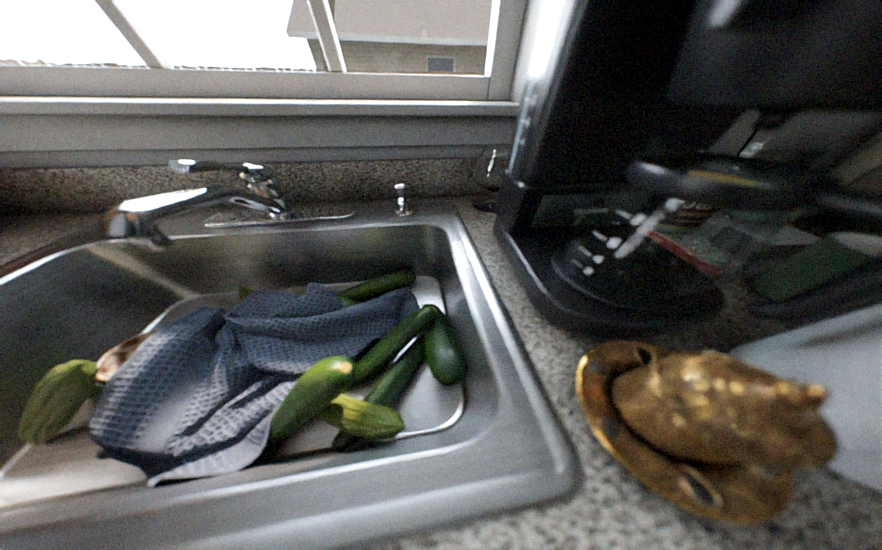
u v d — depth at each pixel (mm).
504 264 323
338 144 408
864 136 581
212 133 368
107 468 261
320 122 378
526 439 161
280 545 121
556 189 259
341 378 229
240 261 423
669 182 146
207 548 121
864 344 136
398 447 210
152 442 251
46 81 349
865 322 141
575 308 211
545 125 204
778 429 104
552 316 230
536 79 201
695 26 116
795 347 167
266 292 422
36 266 309
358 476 144
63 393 238
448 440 196
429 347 313
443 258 440
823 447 101
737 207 134
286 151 416
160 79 365
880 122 553
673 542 126
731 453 114
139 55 344
